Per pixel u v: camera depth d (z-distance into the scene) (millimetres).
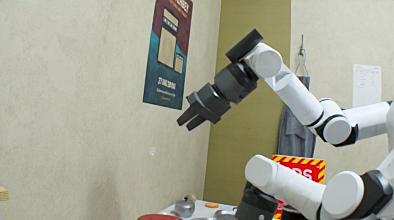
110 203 947
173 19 1335
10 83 548
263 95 1943
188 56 1556
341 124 669
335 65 1801
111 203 953
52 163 688
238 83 667
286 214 1050
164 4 1233
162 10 1221
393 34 1667
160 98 1271
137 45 1057
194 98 683
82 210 804
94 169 861
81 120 795
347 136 680
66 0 688
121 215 1016
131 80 1039
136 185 1116
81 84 785
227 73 678
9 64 540
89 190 838
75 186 776
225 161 1981
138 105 1099
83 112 802
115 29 917
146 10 1095
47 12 631
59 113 708
